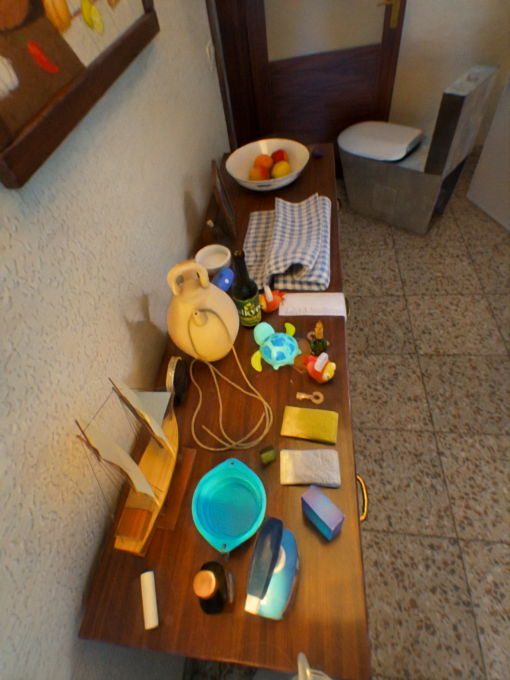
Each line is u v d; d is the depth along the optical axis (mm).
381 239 2363
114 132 742
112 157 735
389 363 1791
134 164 825
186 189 1164
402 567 1285
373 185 2301
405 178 2114
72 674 610
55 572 572
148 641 581
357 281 2162
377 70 2314
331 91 2408
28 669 514
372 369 1783
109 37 698
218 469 681
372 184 2301
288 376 845
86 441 472
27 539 516
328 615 571
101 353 694
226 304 807
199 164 1298
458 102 1701
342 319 928
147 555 656
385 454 1527
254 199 1326
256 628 573
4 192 478
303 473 689
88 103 610
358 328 1947
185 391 835
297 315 957
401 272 2158
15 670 491
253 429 772
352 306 2048
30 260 521
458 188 2583
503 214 2253
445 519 1357
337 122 2553
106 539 714
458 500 1389
